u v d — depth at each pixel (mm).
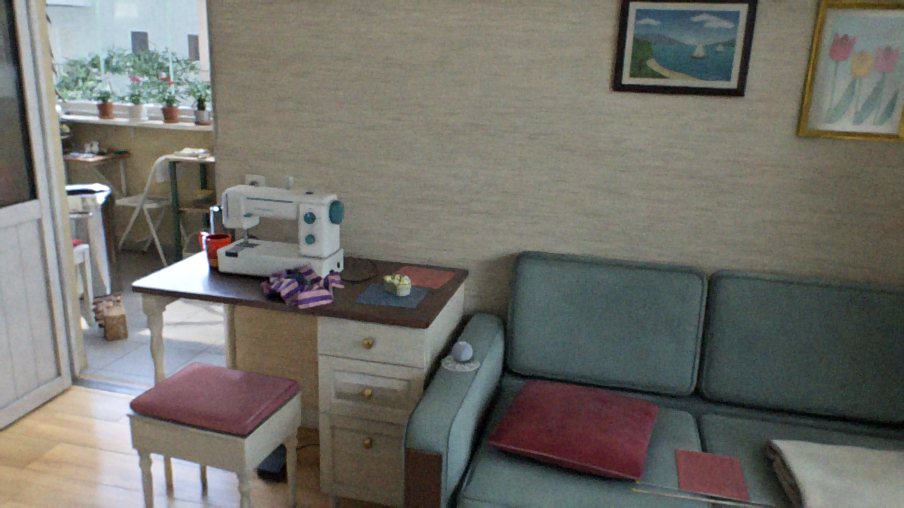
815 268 2296
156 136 5036
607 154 2362
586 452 1819
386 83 2483
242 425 2039
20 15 2730
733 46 2177
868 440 2094
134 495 2453
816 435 2096
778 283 2210
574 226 2452
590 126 2352
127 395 3146
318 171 2632
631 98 2298
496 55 2367
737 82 2199
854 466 1825
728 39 2176
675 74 2238
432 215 2567
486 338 2318
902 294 2137
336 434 2269
